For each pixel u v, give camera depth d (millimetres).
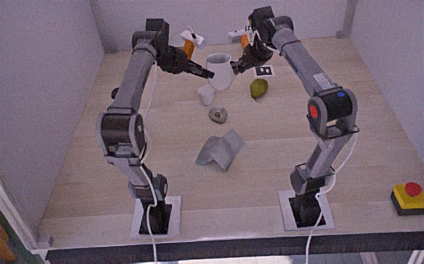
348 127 853
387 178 1205
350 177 1216
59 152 1318
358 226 1083
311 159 944
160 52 993
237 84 1633
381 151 1293
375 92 1534
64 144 1362
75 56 1514
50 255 1077
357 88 1561
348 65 1689
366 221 1094
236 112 1492
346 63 1702
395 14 1373
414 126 1283
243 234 1084
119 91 864
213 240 1079
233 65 1157
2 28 1024
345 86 1576
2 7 1031
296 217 1098
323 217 1094
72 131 1439
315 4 1782
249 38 1105
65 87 1400
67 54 1437
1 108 995
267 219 1117
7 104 1023
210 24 1833
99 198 1213
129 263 1089
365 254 1687
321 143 866
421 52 1212
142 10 1783
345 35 1851
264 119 1451
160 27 1048
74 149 1389
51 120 1272
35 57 1191
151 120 1486
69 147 1399
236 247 1059
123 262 1088
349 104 812
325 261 1909
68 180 1278
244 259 1940
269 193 1187
